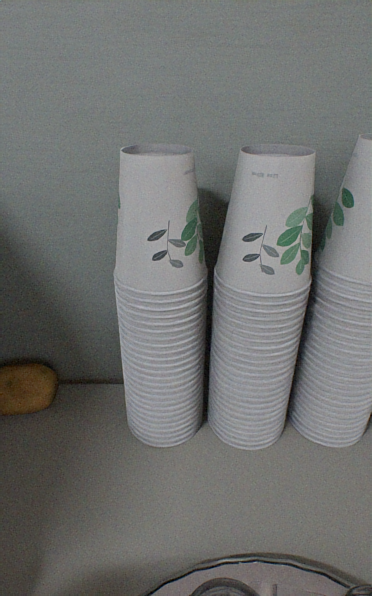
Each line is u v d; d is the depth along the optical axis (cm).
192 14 32.3
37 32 33.0
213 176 38.9
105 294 45.9
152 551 32.9
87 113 36.0
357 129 36.8
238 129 36.7
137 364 37.0
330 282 33.9
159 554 32.7
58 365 51.5
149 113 36.0
